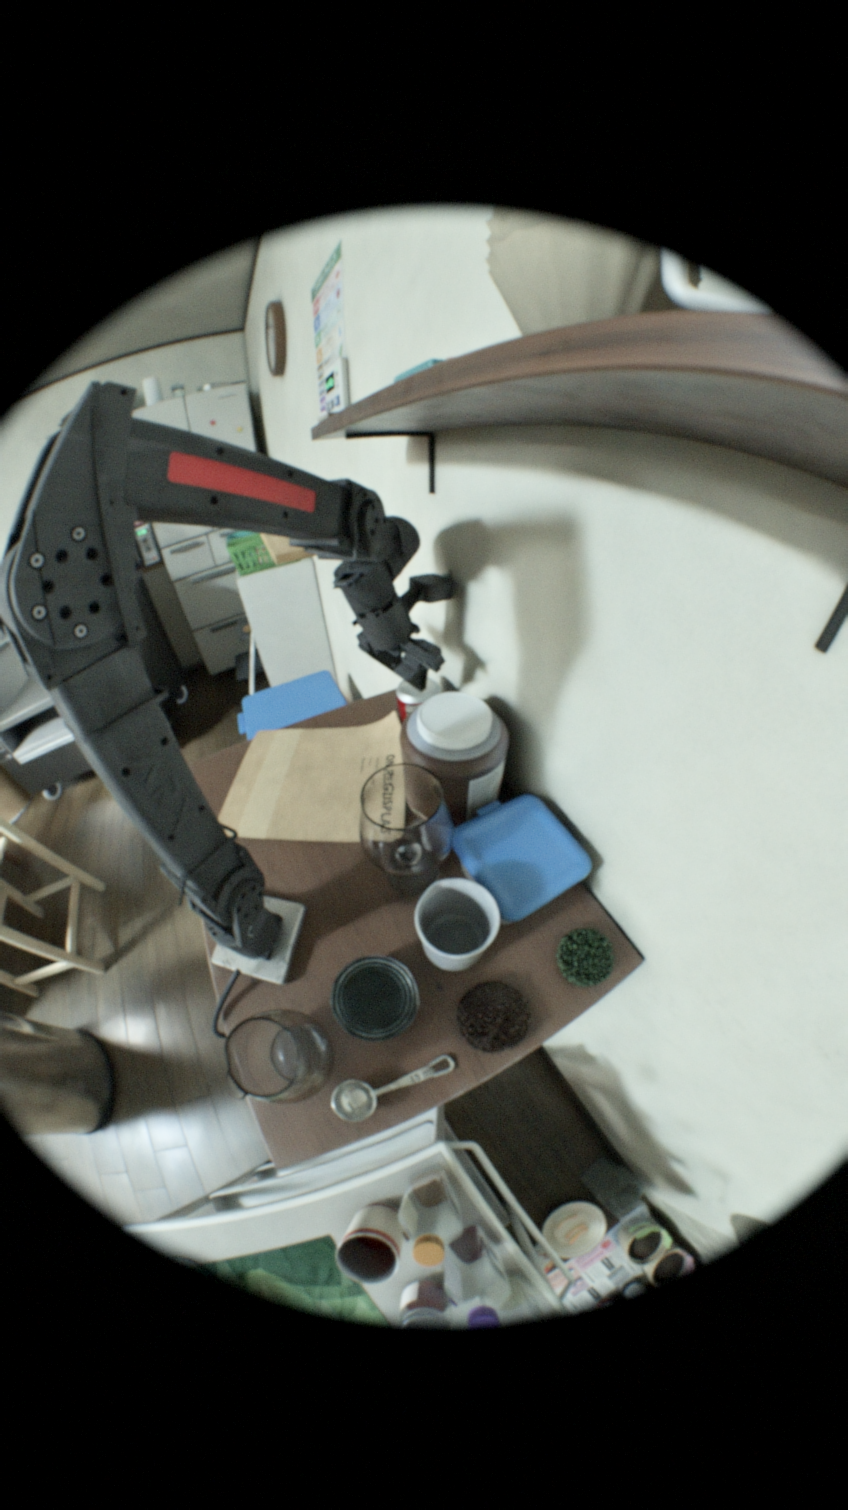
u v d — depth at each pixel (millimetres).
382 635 388
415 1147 499
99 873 1193
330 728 582
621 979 323
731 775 199
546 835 375
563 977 329
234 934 279
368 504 258
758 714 168
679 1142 339
